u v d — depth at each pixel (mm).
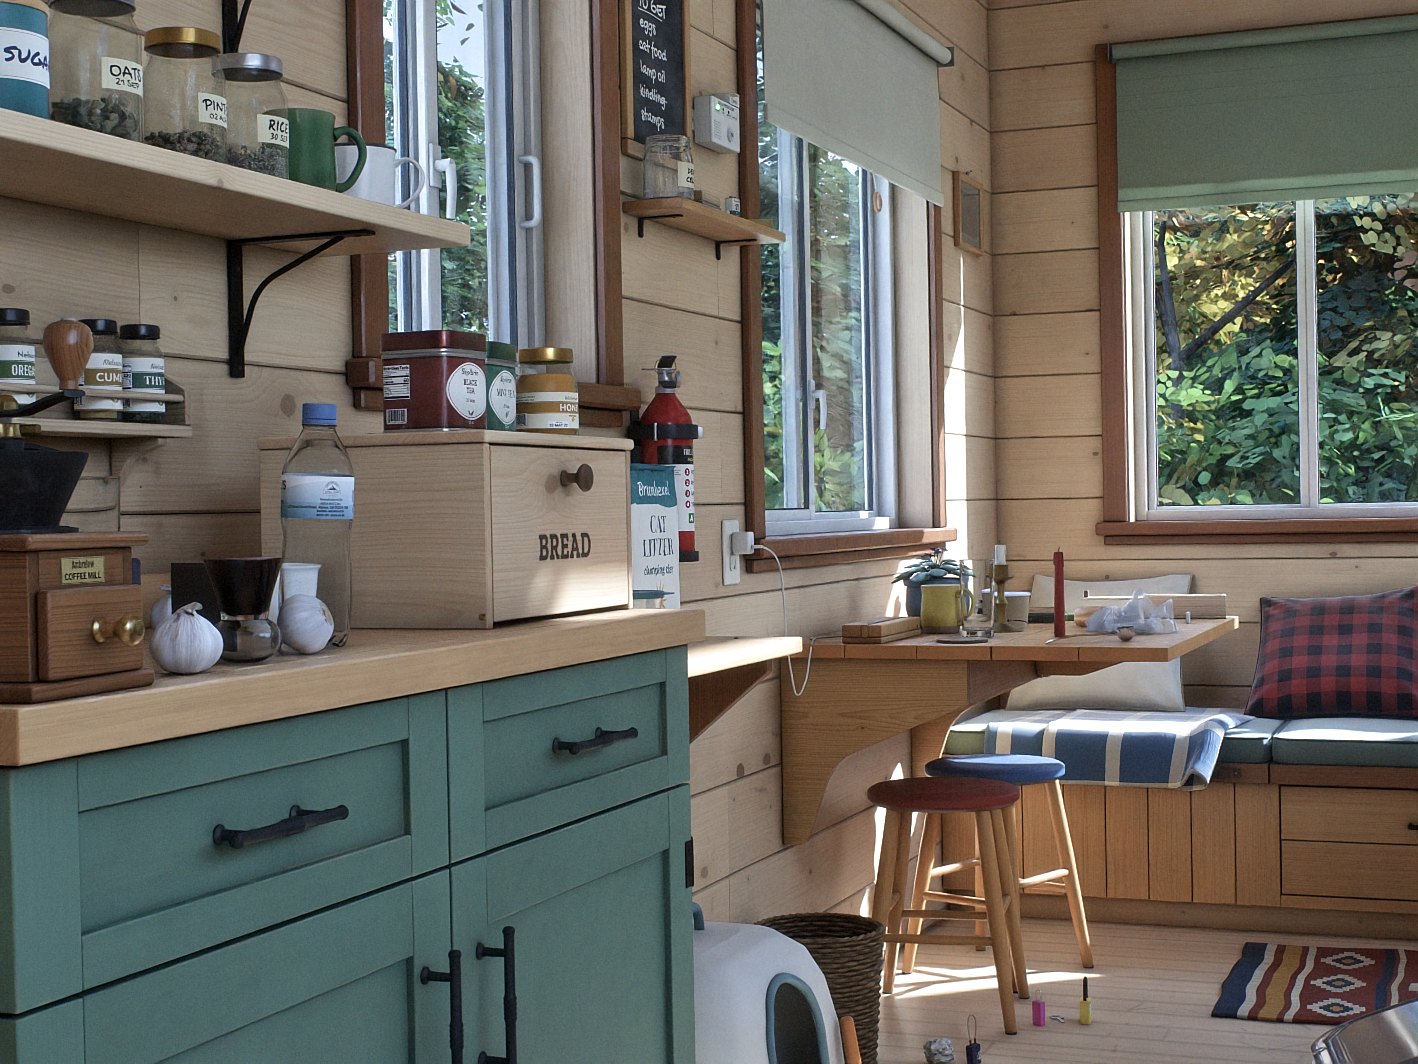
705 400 3513
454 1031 1662
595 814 2009
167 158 1783
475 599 1918
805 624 3988
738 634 3646
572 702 1966
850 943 3498
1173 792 4687
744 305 3677
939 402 4867
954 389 5069
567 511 2088
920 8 4828
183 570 1649
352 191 2226
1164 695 5067
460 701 1742
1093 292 5356
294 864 1517
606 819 2017
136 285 2066
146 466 2078
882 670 3767
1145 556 5317
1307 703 4887
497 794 1819
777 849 3823
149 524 2081
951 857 4888
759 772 3744
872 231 4865
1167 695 5064
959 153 5147
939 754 4637
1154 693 5071
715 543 3548
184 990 1377
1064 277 5384
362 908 1591
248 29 2256
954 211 5083
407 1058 1666
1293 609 5093
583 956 1981
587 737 1996
